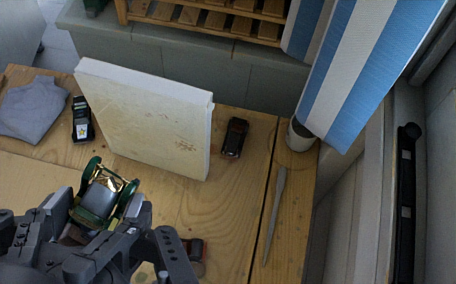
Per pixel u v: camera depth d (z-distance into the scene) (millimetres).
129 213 225
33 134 573
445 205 258
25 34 1333
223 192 573
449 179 260
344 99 265
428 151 304
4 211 203
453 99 276
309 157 605
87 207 239
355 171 548
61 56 1564
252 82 662
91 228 238
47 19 1652
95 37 635
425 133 320
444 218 255
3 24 1166
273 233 550
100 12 608
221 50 586
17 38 1277
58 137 594
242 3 523
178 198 564
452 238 237
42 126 581
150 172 579
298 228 555
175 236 204
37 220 202
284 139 616
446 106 286
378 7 195
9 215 202
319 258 634
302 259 536
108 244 181
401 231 274
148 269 517
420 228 282
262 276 523
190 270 177
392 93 338
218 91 708
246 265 528
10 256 156
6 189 542
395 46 205
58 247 183
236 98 716
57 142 591
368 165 361
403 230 274
